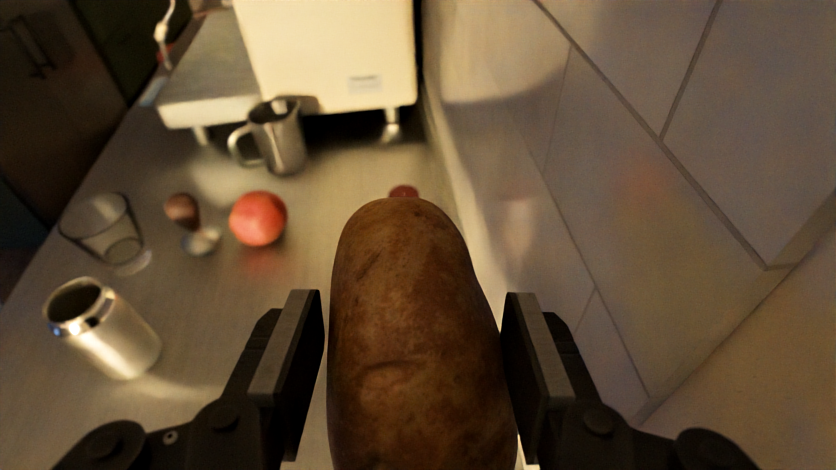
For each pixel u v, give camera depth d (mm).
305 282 571
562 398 83
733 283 107
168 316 543
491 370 111
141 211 684
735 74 99
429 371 100
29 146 1772
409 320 103
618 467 69
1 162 1629
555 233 227
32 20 1845
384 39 678
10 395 477
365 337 103
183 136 828
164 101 727
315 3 628
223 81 765
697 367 135
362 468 99
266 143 671
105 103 2308
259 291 564
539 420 86
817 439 96
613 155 159
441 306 107
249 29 644
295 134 682
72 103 2054
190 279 583
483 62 341
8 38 1711
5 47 1693
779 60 87
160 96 739
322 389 469
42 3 1912
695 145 115
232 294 562
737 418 121
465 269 120
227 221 658
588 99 173
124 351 449
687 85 115
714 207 110
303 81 714
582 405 80
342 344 107
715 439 73
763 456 113
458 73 456
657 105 129
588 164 180
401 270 109
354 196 683
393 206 127
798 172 85
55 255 626
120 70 2512
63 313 440
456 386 102
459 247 123
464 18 394
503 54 284
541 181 239
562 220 215
